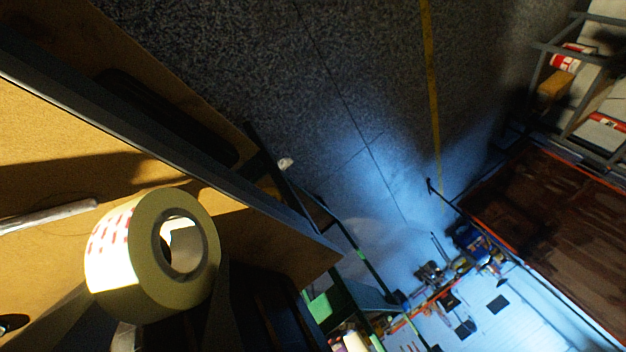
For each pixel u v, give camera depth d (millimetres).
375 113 1584
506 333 7061
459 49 1595
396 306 1239
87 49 578
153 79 680
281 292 497
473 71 1829
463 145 2594
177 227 125
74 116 204
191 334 251
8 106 181
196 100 770
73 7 527
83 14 541
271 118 1223
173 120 730
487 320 7361
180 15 805
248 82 1053
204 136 810
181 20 814
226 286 105
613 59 1656
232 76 1006
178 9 793
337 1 1024
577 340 6477
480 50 1711
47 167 217
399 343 7998
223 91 1026
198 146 832
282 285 524
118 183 257
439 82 1710
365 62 1291
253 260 483
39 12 509
